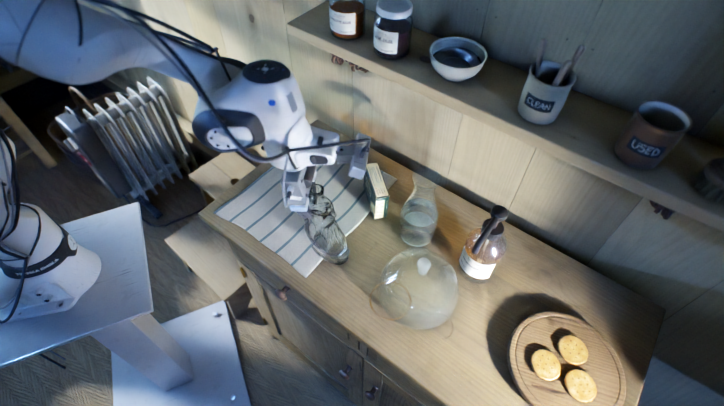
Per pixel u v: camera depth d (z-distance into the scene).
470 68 0.754
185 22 1.538
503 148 0.990
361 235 1.017
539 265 0.971
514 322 0.883
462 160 1.099
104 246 1.061
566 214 0.997
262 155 1.841
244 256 1.129
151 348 1.307
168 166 2.094
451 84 0.798
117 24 0.598
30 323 0.934
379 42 0.825
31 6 0.514
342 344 1.089
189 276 1.881
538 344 0.836
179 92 1.978
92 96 2.674
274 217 1.045
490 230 0.778
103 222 1.108
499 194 1.093
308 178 0.790
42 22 0.519
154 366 1.396
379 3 0.794
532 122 0.729
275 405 1.552
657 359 1.113
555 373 0.795
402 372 0.826
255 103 0.640
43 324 0.933
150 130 1.954
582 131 0.720
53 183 2.212
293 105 0.661
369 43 0.884
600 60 0.735
